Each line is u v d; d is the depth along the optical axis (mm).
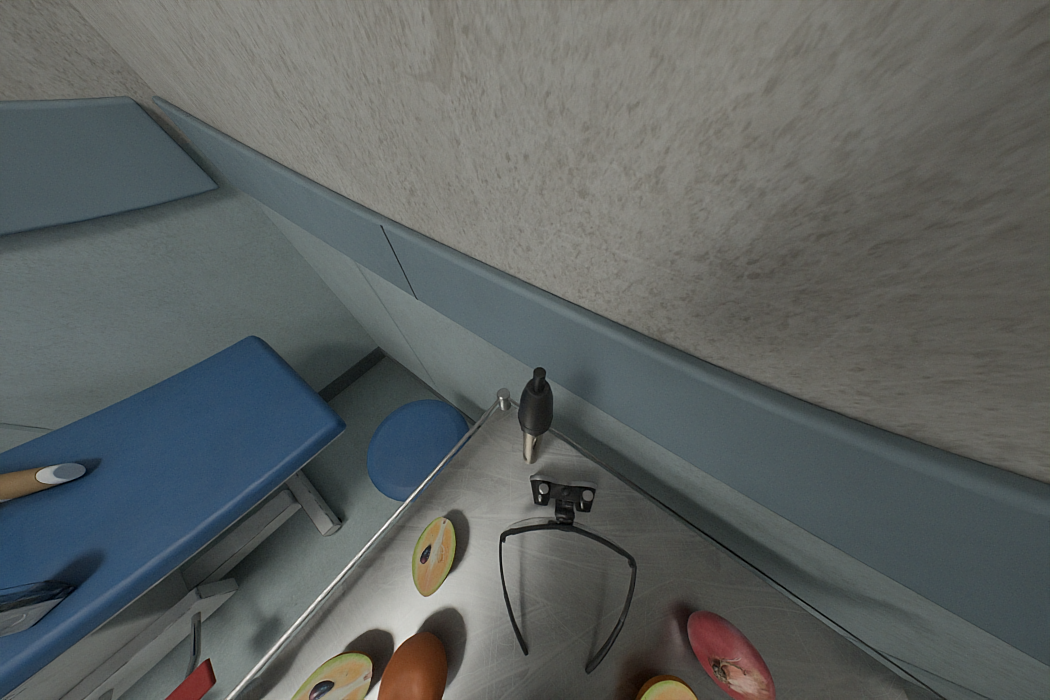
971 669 317
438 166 262
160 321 884
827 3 108
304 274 1086
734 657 231
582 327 261
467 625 285
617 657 266
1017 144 108
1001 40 101
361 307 1037
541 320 296
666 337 231
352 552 1093
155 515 653
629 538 314
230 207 863
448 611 292
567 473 358
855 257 138
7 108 634
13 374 790
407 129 257
